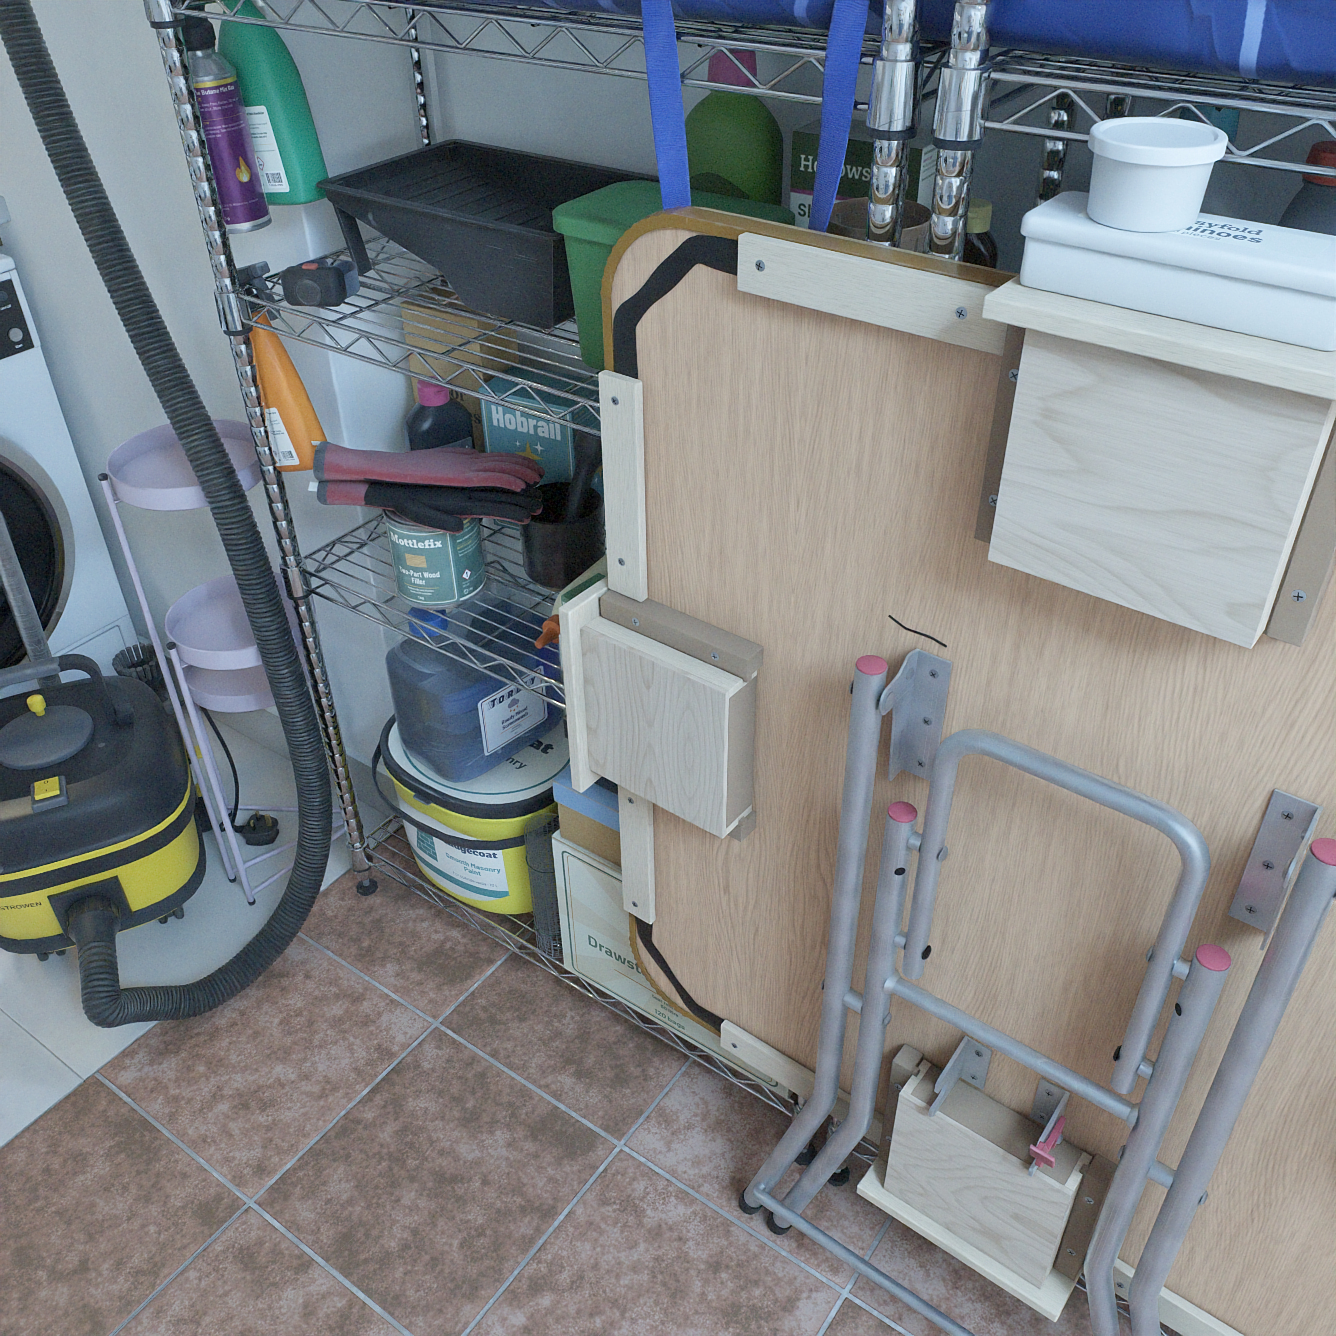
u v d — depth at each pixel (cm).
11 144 175.4
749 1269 145.6
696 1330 140.2
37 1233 150.7
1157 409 71.9
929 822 99.3
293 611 162.6
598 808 145.4
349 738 204.2
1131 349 69.8
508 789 165.0
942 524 91.3
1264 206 107.6
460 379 158.6
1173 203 68.2
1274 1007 86.7
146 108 153.4
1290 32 68.7
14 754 170.9
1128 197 68.6
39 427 195.8
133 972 182.5
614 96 140.9
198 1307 143.2
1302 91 72.9
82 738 173.7
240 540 151.6
